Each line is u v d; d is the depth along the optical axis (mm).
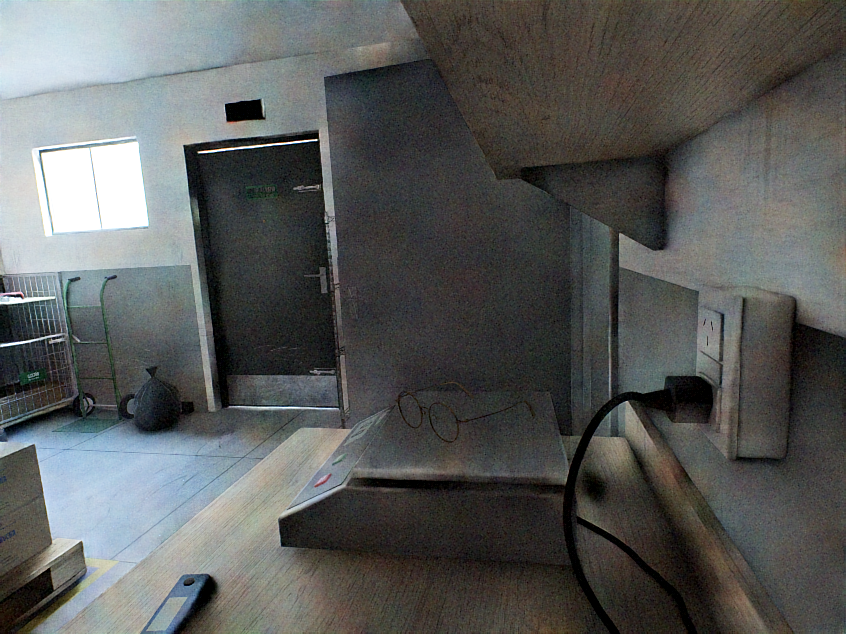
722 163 450
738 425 349
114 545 2218
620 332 973
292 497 700
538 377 2134
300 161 3652
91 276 4082
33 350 4336
